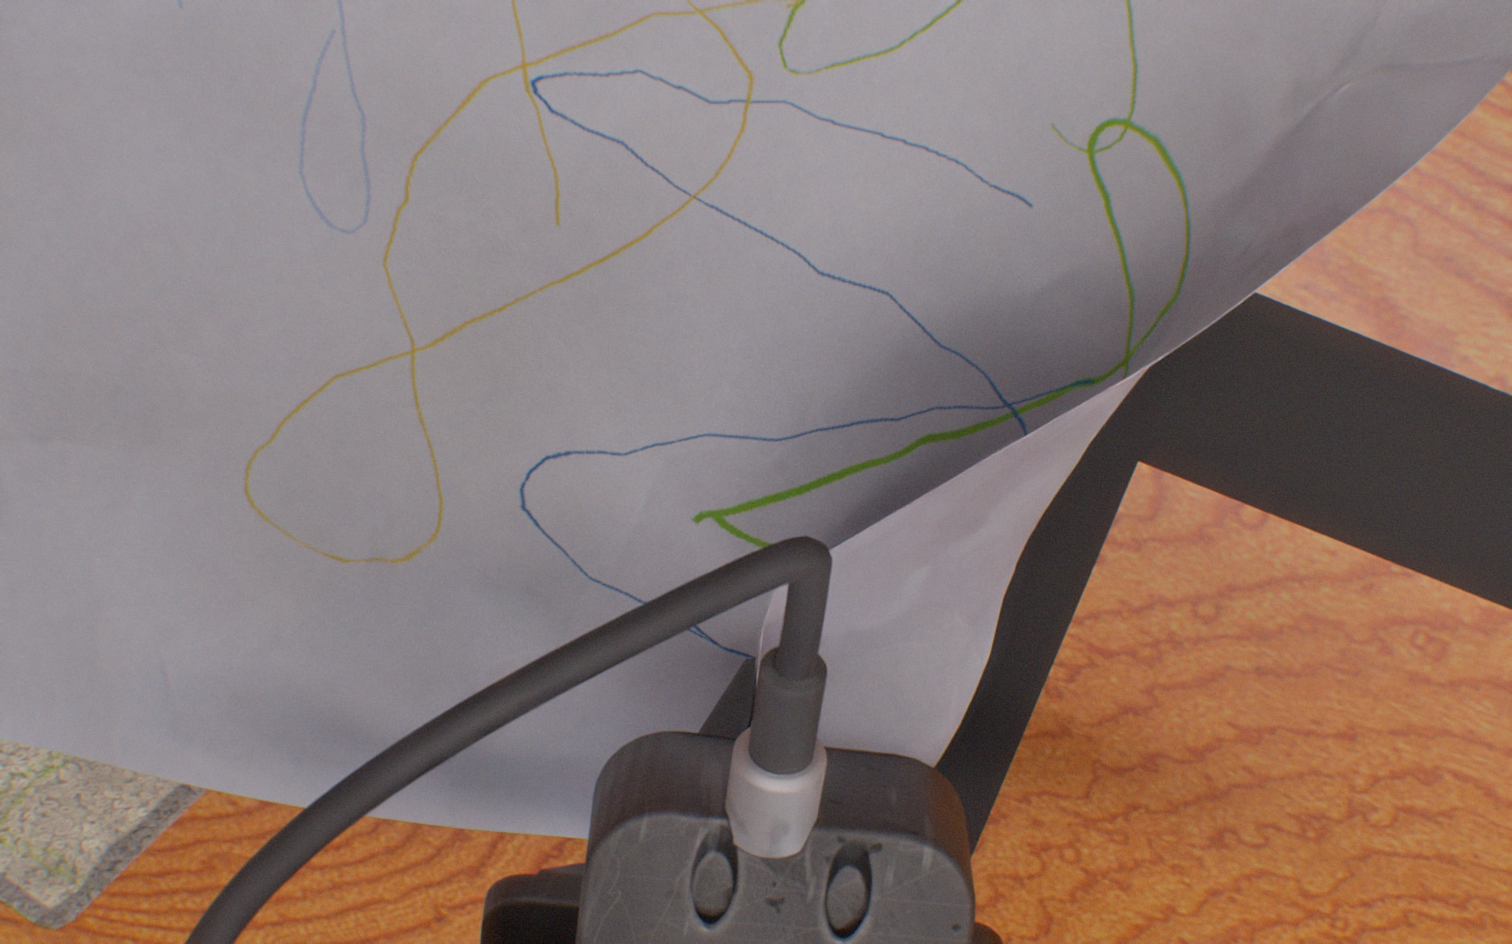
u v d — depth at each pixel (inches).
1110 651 24.12
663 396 22.27
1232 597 23.93
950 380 22.45
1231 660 24.08
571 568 22.76
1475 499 23.59
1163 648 24.08
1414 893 24.52
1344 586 23.85
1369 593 23.86
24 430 23.25
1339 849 24.46
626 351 22.23
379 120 21.93
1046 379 22.54
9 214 22.70
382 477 22.80
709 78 21.78
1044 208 22.19
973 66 21.89
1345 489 23.63
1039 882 24.69
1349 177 20.01
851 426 22.28
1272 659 24.05
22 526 23.46
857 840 15.62
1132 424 23.59
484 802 24.09
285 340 22.63
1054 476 21.93
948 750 24.42
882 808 15.90
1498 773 24.20
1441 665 23.98
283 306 22.55
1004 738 24.36
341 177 22.12
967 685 22.89
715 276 22.11
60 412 23.16
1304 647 24.01
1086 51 21.74
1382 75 20.24
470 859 24.95
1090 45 21.72
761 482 22.31
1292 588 23.88
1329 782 24.31
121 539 23.35
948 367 22.44
